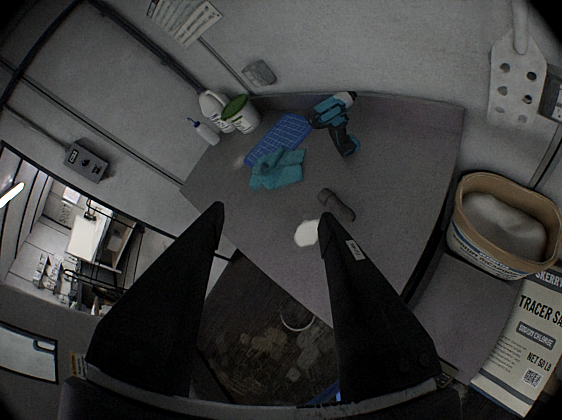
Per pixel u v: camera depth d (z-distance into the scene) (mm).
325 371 1076
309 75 638
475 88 282
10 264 1729
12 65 305
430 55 303
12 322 474
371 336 52
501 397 256
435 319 530
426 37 269
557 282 257
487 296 441
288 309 1416
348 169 587
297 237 592
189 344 57
